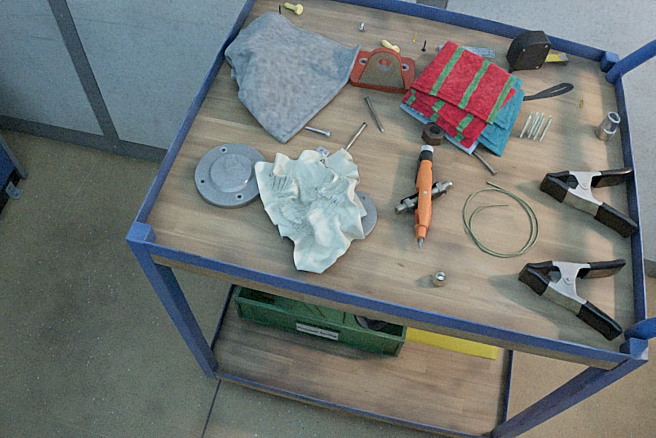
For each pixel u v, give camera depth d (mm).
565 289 681
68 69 1481
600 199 795
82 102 1602
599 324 669
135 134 1680
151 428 1350
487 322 688
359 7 1010
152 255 729
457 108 819
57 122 1731
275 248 736
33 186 1734
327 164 809
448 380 1246
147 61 1381
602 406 1403
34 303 1516
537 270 692
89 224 1664
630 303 705
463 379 1247
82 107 1625
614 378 698
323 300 706
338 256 713
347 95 886
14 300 1517
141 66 1403
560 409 861
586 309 668
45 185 1737
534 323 688
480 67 852
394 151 828
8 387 1379
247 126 846
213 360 1194
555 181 769
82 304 1523
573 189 765
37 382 1393
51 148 1819
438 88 828
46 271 1572
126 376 1420
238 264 722
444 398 1223
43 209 1687
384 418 1187
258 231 749
